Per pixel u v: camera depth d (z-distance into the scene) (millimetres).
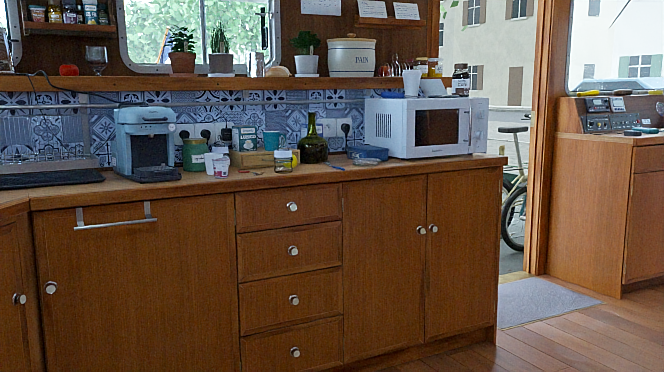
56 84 2041
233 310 2073
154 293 1929
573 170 3479
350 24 2815
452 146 2506
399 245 2383
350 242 2267
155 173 1930
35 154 2088
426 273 2473
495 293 2688
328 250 2224
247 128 2285
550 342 2753
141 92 2240
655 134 3316
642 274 3325
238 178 2010
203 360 2050
